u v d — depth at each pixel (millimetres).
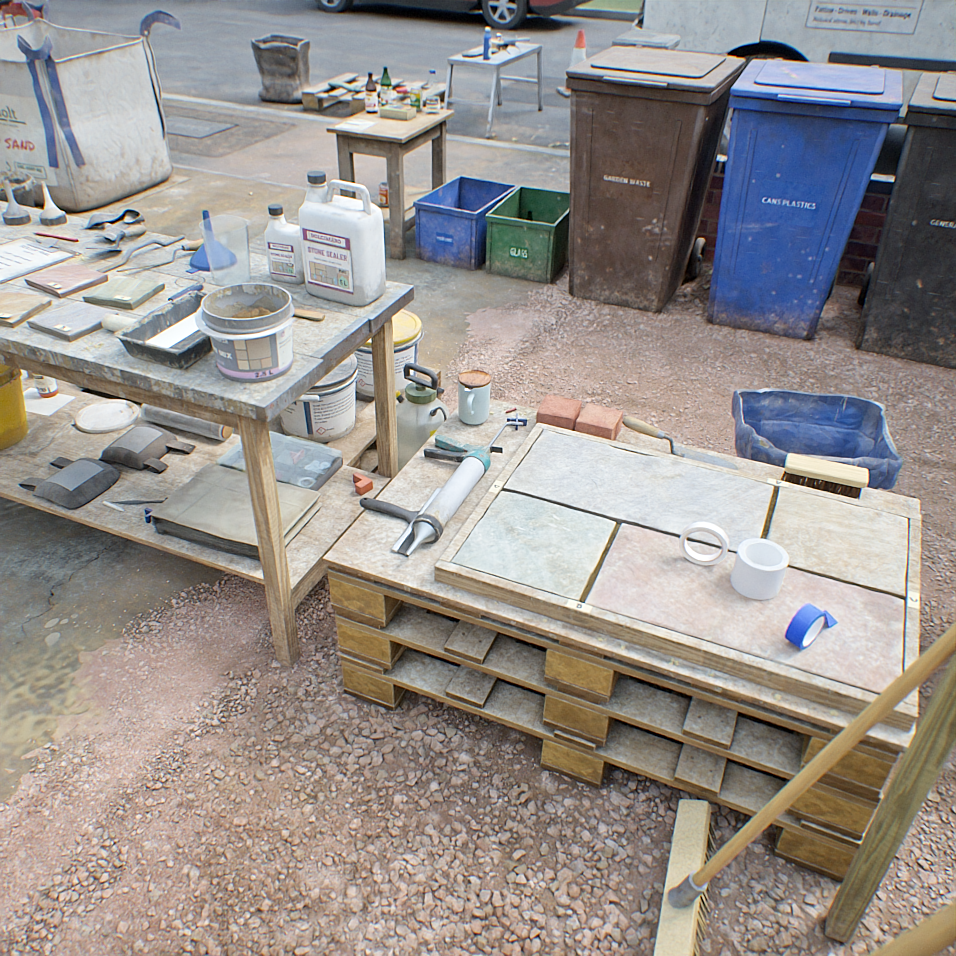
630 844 1863
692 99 3436
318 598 2450
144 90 5109
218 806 1919
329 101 7264
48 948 1666
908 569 1860
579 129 3718
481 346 3747
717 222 4450
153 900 1746
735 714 1792
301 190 5421
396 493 2115
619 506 2013
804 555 1886
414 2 10984
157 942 1683
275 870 1803
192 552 2239
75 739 2052
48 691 2166
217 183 5488
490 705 2001
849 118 3271
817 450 2663
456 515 2050
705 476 2118
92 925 1707
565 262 4518
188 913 1728
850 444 2626
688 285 4348
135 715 2107
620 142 3674
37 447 2614
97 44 5303
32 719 2097
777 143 3430
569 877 1800
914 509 2110
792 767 1715
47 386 2825
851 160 3367
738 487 2083
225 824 1885
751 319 3895
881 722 1578
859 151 3342
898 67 5305
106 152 4922
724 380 3550
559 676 1818
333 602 1993
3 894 1747
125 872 1793
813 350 3788
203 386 1782
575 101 3656
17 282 2178
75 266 2219
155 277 2228
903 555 1894
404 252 4525
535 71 8586
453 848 1852
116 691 2167
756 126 3421
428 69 8554
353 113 6951
